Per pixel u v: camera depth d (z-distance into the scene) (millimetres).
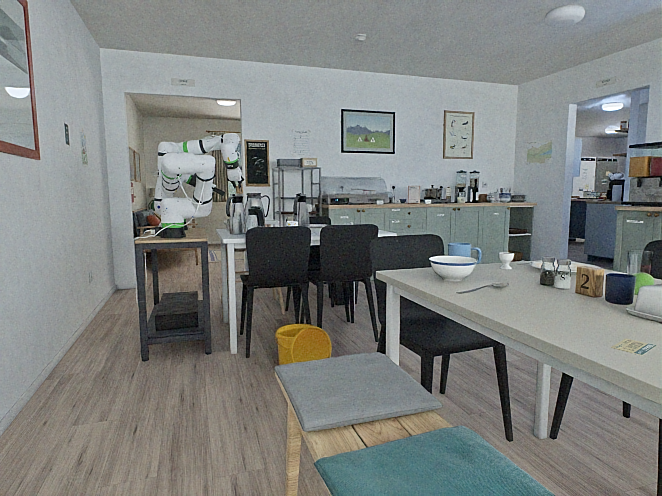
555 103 5323
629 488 1496
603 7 3434
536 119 5624
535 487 787
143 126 8153
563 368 818
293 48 4381
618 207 4061
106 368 2541
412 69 5140
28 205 2281
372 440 1007
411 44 4275
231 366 2564
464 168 5803
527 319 944
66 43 3138
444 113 5601
